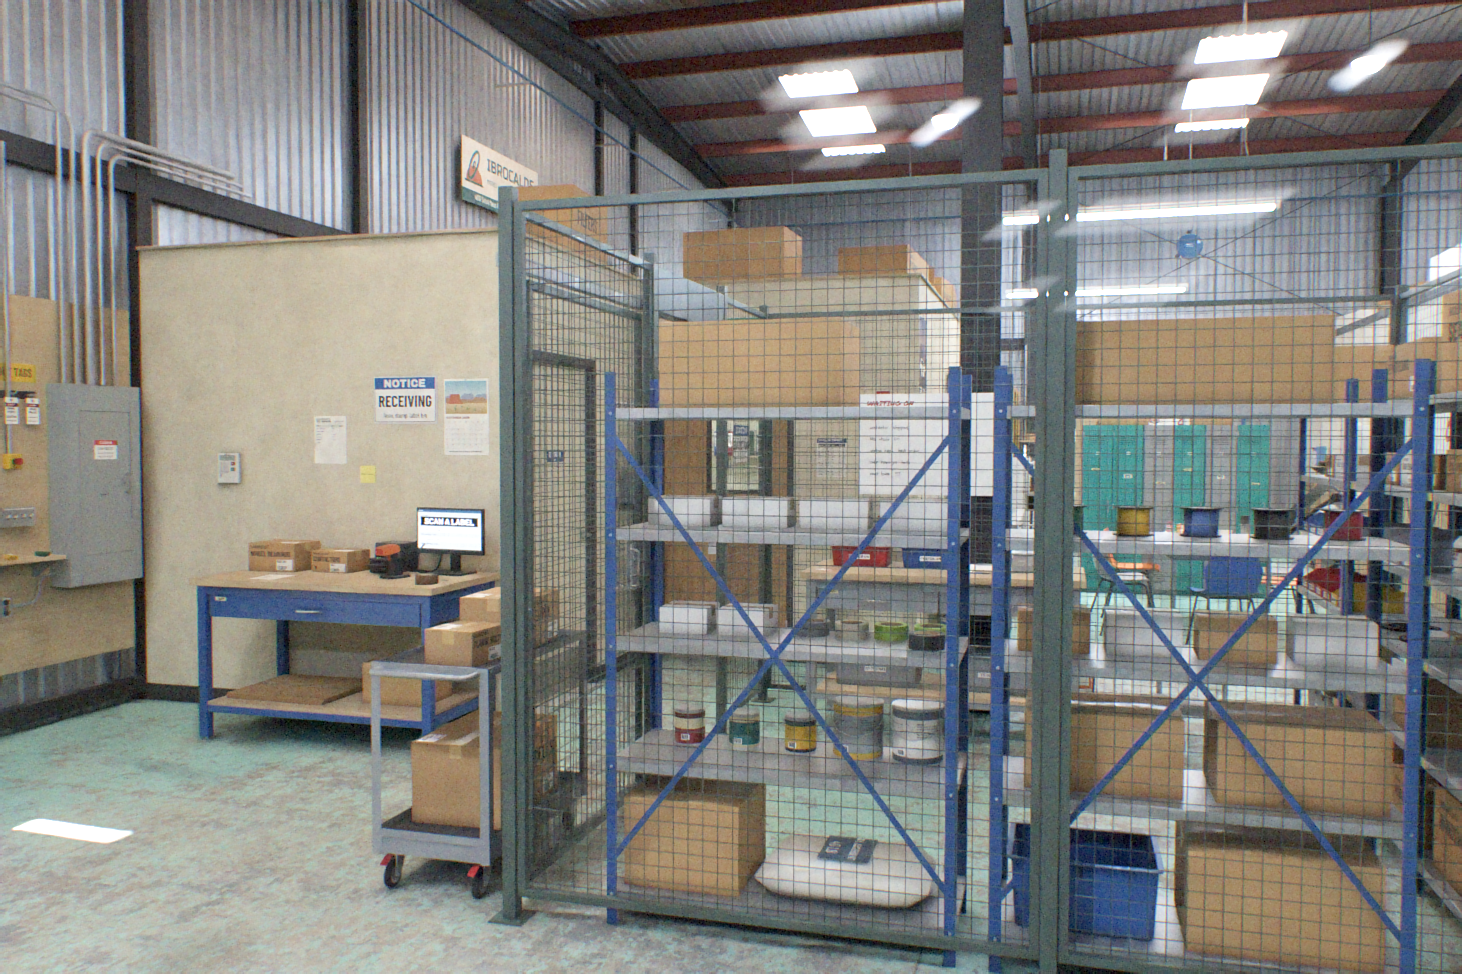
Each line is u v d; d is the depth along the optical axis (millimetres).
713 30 13363
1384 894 3163
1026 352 17242
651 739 4026
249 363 6750
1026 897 3464
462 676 3843
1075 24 12824
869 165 17985
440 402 6409
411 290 6434
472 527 6151
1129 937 3277
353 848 4469
